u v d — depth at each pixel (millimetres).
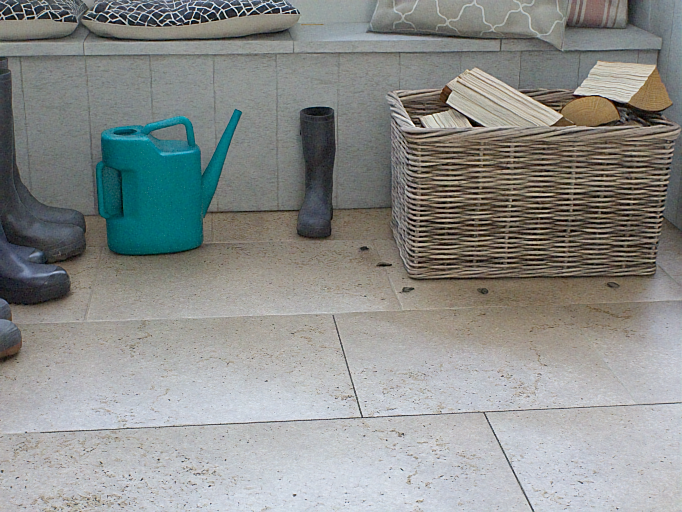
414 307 2368
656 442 1842
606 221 2495
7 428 1863
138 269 2560
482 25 2814
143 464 1760
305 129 2779
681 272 2579
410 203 2470
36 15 2725
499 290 2463
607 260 2532
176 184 2603
